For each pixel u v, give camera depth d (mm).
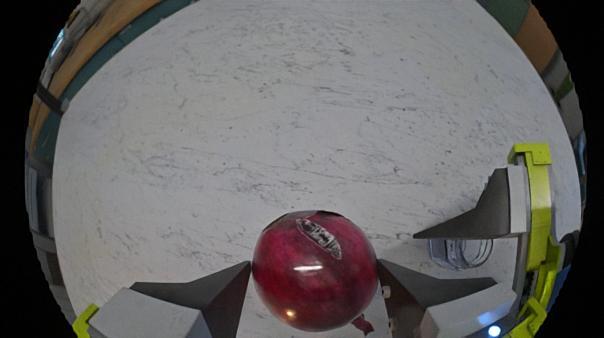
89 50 426
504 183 90
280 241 102
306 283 91
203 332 54
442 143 246
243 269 104
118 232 247
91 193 271
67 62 483
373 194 237
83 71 488
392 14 318
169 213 249
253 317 209
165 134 282
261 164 256
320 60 293
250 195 247
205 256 231
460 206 223
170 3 511
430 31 303
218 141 270
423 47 292
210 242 236
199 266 228
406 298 71
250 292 217
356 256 101
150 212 251
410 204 230
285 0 348
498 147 237
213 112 283
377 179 241
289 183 248
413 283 76
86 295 216
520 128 241
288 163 254
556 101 911
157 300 56
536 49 810
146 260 233
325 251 98
